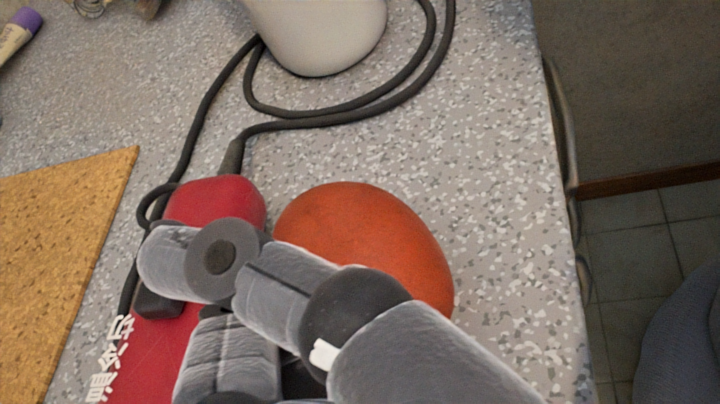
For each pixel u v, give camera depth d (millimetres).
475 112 269
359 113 288
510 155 248
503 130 257
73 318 285
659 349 778
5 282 318
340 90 314
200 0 435
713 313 720
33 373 270
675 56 831
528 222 226
